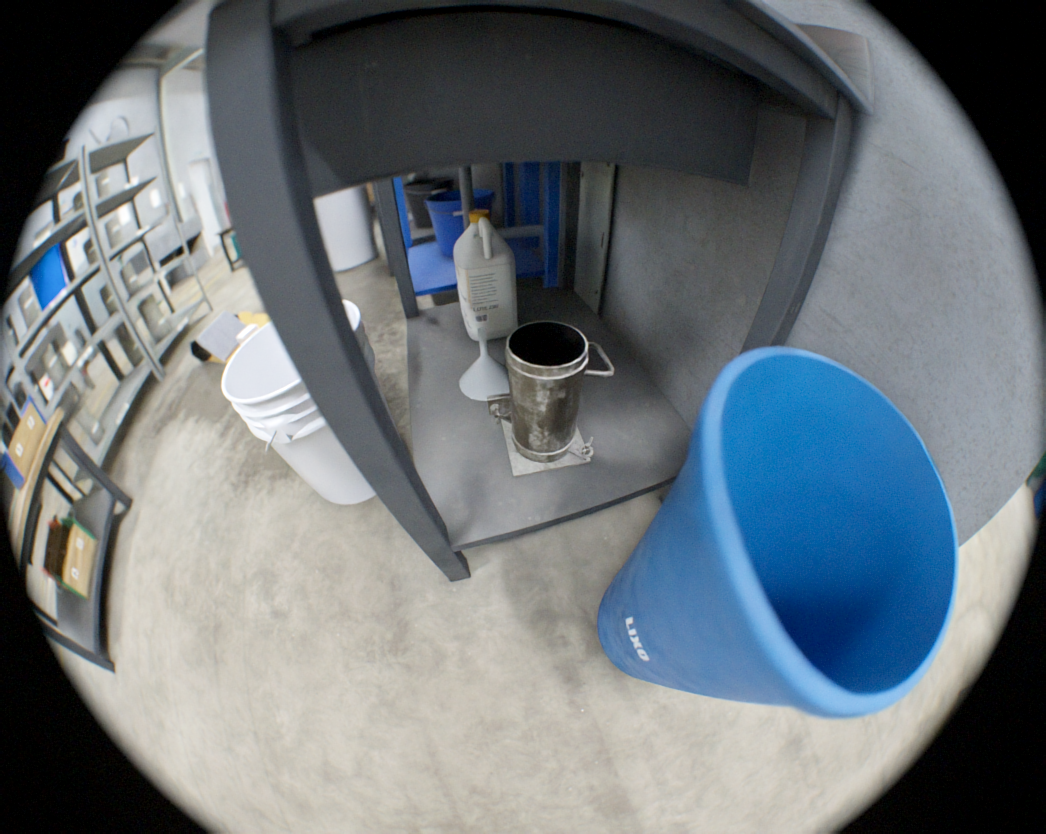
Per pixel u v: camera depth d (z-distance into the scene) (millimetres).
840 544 232
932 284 124
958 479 109
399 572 564
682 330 623
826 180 167
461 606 523
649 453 538
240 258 2228
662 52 146
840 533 237
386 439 248
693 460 169
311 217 138
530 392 417
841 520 239
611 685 409
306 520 628
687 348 622
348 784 230
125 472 638
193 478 674
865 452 209
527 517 466
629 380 667
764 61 88
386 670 424
